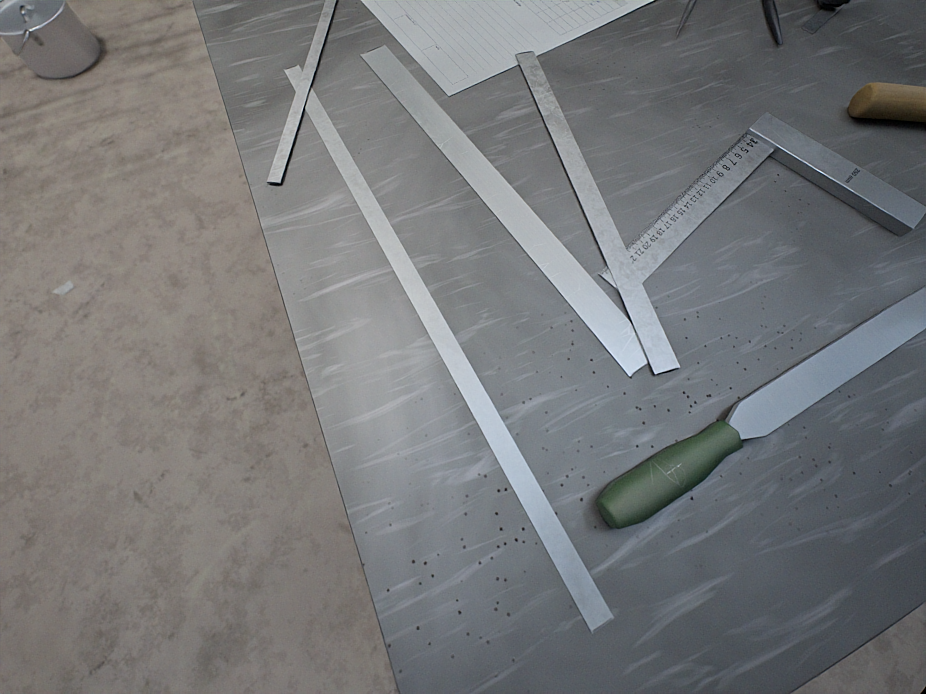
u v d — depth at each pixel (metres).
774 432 0.293
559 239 0.355
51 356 1.273
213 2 0.479
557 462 0.285
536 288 0.337
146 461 1.155
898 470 0.284
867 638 0.247
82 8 1.915
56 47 1.642
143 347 1.284
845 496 0.277
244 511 1.107
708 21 0.467
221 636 1.002
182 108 1.674
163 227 1.454
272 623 1.012
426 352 0.316
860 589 0.257
